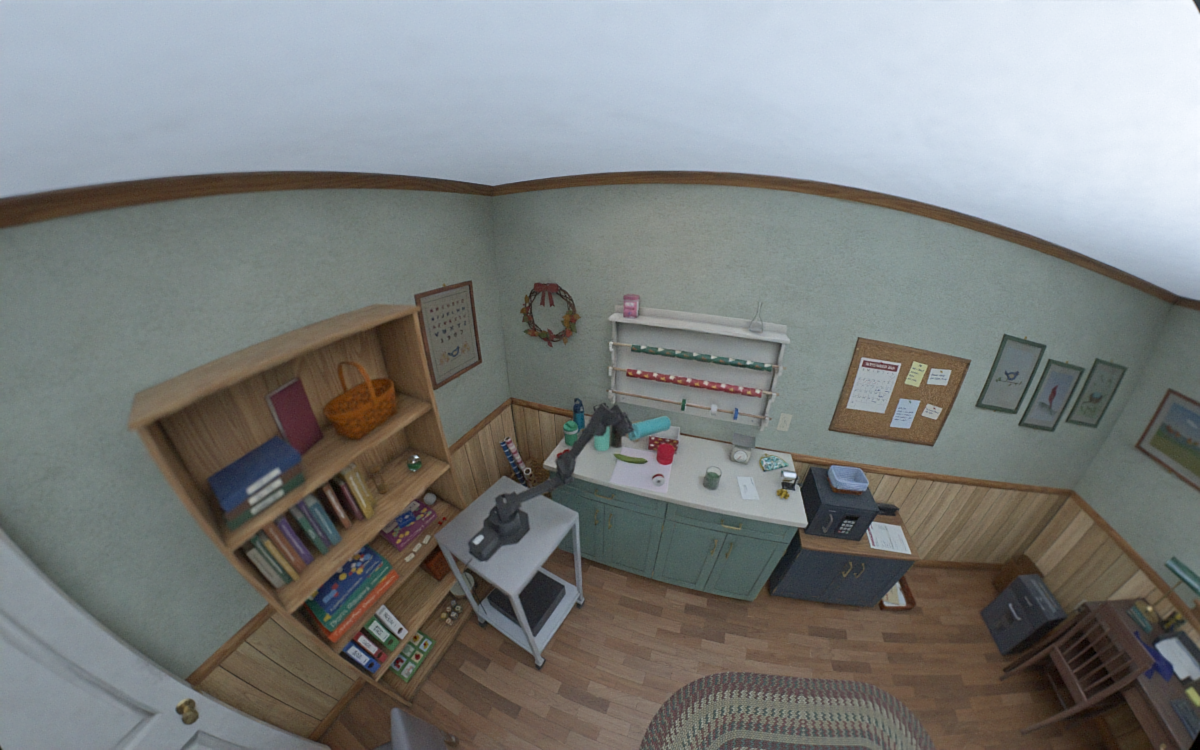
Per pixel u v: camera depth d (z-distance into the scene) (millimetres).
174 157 300
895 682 934
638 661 1361
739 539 1390
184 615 418
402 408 1143
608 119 715
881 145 548
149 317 396
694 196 1362
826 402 1479
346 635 787
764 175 1164
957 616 1099
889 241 1072
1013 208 539
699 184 1330
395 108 503
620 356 1815
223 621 534
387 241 1156
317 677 833
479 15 275
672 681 1244
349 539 882
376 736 844
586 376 1992
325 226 878
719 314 1542
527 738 982
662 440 1696
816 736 841
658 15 290
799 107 493
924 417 1250
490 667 1297
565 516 1293
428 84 438
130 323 350
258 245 667
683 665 1320
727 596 1596
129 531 325
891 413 1330
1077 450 780
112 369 314
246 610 623
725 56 370
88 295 241
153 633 313
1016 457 1025
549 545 1152
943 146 418
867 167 742
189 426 511
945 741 561
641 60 415
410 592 1288
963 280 955
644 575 1772
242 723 423
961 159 433
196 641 428
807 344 1418
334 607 774
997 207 600
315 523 790
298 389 817
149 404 334
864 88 345
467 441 1889
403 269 1270
